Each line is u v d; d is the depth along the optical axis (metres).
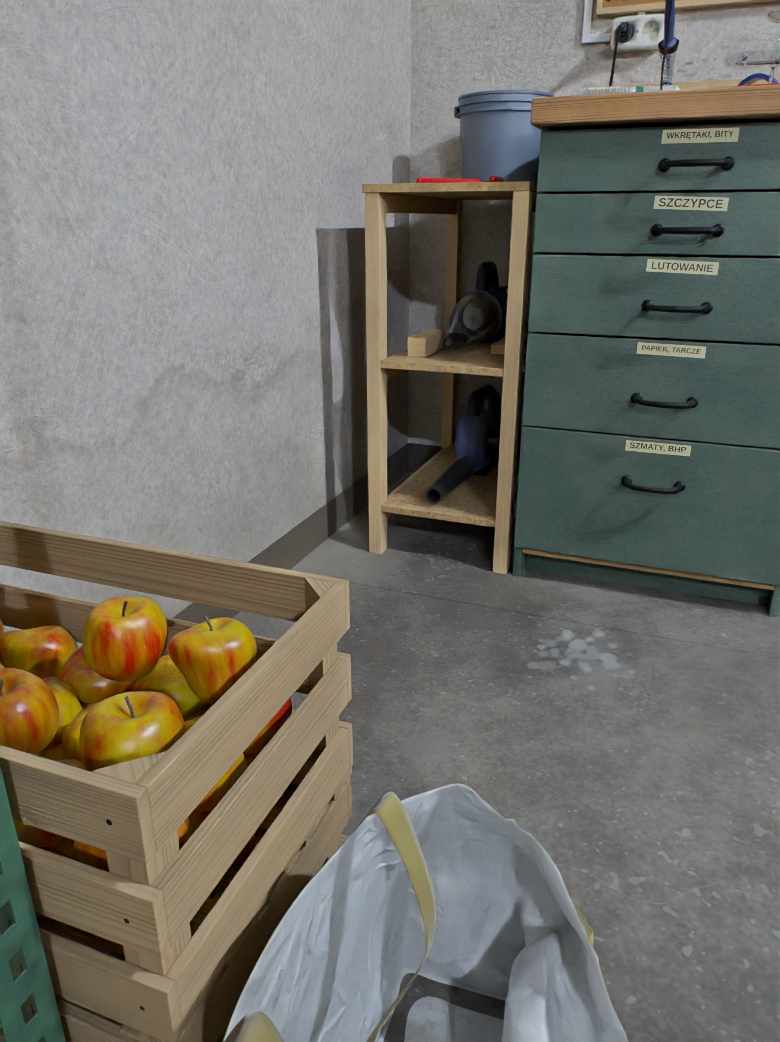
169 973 0.474
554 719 1.154
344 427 1.818
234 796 0.513
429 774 1.039
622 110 1.211
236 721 0.499
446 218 1.999
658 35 1.658
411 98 1.928
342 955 0.609
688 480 1.403
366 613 1.466
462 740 1.108
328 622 0.624
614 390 1.395
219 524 1.363
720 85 1.666
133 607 0.651
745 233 1.235
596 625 1.423
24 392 0.919
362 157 1.712
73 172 0.945
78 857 0.503
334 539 1.804
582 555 1.529
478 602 1.508
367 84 1.686
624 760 1.067
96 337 1.019
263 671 0.526
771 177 1.196
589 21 1.722
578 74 1.777
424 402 2.201
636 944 0.795
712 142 1.208
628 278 1.321
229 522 1.393
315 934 0.550
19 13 0.844
